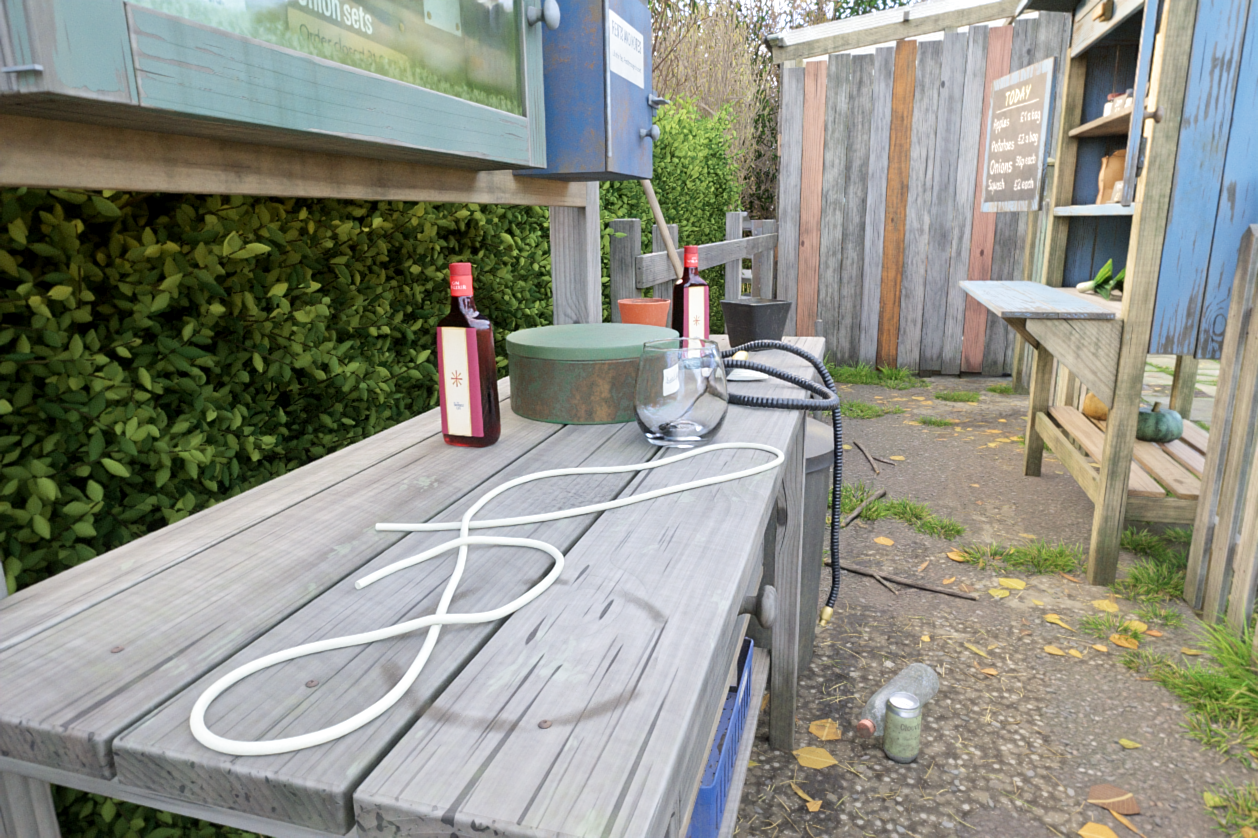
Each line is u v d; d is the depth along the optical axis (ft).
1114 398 7.063
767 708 5.658
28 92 1.305
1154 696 5.725
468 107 2.639
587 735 1.113
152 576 1.667
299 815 1.043
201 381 3.497
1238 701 5.557
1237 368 6.254
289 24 2.248
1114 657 6.234
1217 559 6.345
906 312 16.863
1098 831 4.468
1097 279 8.713
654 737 1.106
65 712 1.186
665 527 1.863
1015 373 15.441
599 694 1.209
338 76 1.992
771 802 4.745
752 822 4.590
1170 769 4.971
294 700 1.206
